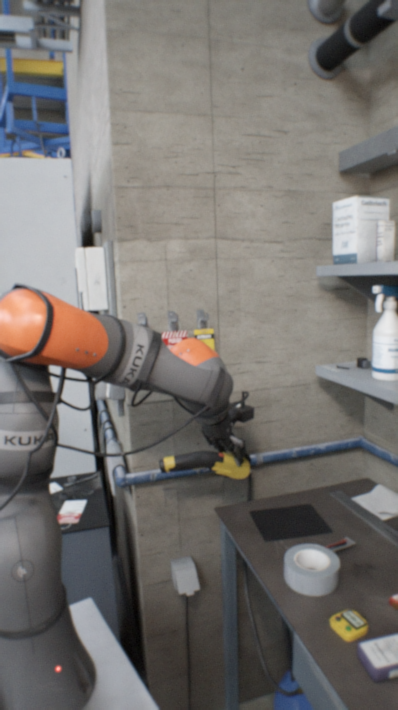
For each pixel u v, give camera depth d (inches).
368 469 62.86
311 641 33.93
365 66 54.54
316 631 34.92
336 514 52.63
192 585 54.56
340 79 53.84
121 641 74.86
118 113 47.11
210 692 62.99
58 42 94.48
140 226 49.73
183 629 59.83
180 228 51.08
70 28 79.35
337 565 40.08
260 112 51.60
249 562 44.49
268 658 65.06
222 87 49.86
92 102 66.82
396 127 44.53
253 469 58.93
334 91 53.86
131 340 33.78
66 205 80.22
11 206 77.56
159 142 48.85
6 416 29.79
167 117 48.66
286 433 59.53
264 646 64.44
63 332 28.70
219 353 55.04
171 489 55.94
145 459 54.29
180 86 48.51
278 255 55.14
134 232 49.65
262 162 52.65
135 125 47.82
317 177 55.01
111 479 58.14
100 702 34.18
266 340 56.49
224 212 52.28
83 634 41.44
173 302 52.22
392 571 41.73
